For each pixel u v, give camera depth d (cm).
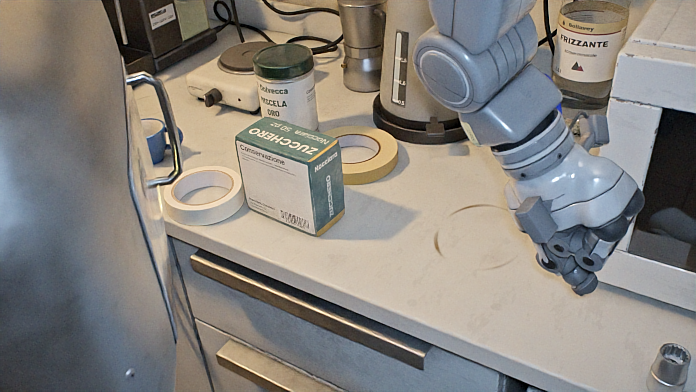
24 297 26.2
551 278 72.4
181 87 117.9
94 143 29.3
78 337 28.9
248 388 106.7
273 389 94.7
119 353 31.5
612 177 48.1
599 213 48.3
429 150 95.5
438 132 91.5
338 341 85.2
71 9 35.0
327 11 126.8
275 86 90.6
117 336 31.2
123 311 31.4
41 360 28.0
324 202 79.0
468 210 83.3
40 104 26.4
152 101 114.1
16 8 29.7
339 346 85.7
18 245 25.4
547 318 67.7
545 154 48.9
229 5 140.2
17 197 25.0
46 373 28.4
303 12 129.1
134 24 118.9
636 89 56.7
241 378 106.2
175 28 123.1
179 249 95.0
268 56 92.2
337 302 74.7
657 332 65.3
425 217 82.7
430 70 48.1
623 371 61.7
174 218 85.0
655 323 66.2
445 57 46.2
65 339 28.4
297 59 90.8
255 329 95.3
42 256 26.3
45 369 28.3
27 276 26.0
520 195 52.0
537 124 48.2
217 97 106.8
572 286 58.4
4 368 27.1
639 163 60.1
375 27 105.5
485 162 92.0
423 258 76.4
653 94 56.1
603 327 66.2
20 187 25.0
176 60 125.5
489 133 49.3
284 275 77.6
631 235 64.6
